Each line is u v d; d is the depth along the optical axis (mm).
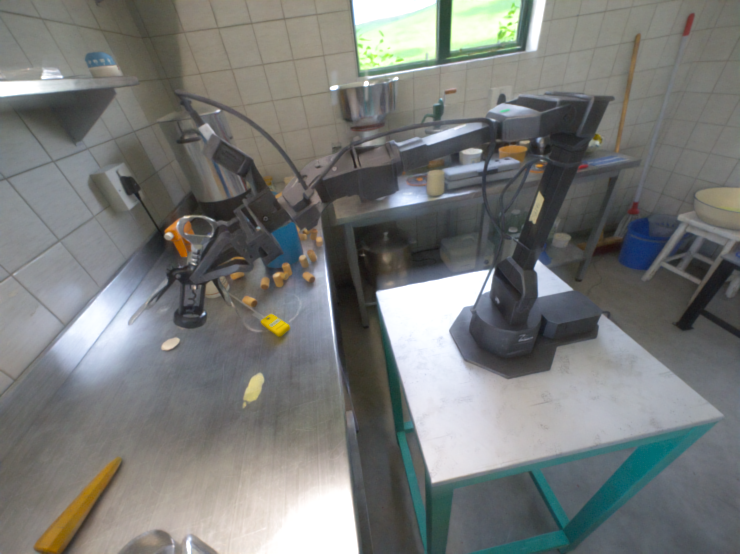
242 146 1650
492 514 1093
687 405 491
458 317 697
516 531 1048
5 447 528
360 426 1412
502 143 1876
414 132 1770
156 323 776
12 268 622
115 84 758
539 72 1705
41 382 606
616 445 479
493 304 614
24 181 684
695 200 1601
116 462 482
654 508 1056
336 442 476
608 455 1198
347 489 422
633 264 2047
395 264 1759
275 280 820
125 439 526
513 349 578
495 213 2196
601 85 1808
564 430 482
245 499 428
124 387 619
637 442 486
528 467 475
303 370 597
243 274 897
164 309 820
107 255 876
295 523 398
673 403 496
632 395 514
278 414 527
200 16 1330
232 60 1434
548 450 462
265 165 1728
